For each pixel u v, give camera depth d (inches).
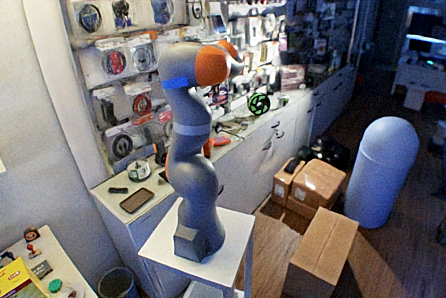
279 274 74.20
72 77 44.47
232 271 37.93
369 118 168.11
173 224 46.30
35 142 42.93
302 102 101.89
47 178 46.62
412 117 169.10
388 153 71.74
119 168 59.65
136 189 53.54
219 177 65.97
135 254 51.68
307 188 87.59
